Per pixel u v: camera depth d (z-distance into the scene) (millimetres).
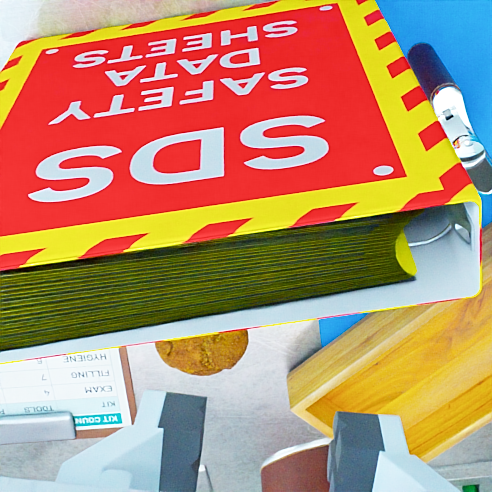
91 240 353
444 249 398
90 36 593
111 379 794
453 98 552
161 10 603
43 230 367
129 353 782
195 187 379
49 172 416
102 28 608
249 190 369
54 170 417
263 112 438
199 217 356
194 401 187
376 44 495
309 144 398
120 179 397
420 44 617
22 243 360
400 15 613
